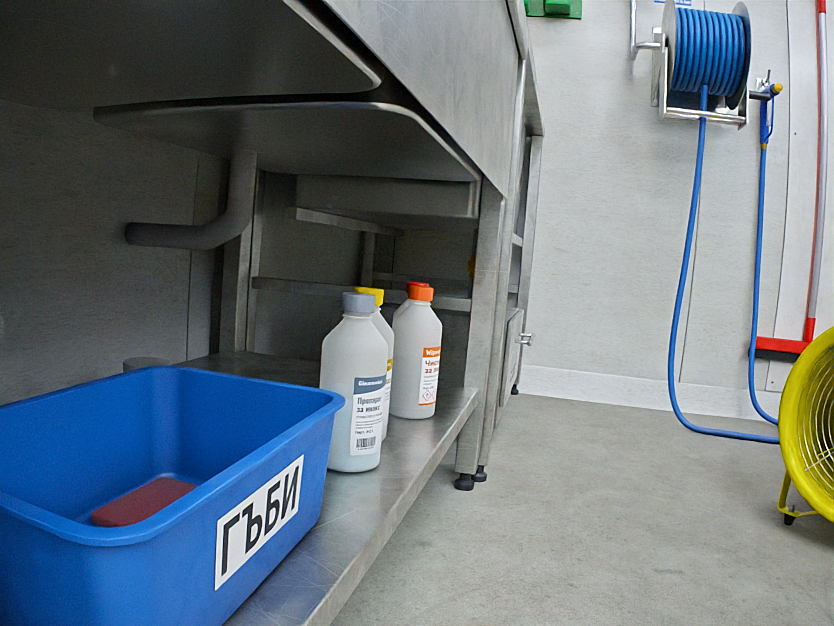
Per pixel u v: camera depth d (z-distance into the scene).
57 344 0.779
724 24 1.401
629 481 1.158
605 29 1.764
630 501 1.051
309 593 0.369
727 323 1.745
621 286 1.825
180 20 0.318
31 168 0.690
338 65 0.406
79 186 0.786
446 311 1.380
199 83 0.467
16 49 0.350
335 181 1.166
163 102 0.588
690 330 1.778
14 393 0.701
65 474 0.394
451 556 0.815
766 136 1.608
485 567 0.789
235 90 0.489
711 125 1.707
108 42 0.352
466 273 1.949
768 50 1.629
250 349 1.234
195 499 0.259
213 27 0.331
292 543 0.417
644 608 0.685
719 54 1.421
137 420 0.485
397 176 1.034
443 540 0.864
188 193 1.058
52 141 0.719
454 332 1.322
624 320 1.831
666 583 0.748
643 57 1.742
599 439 1.449
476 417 1.048
